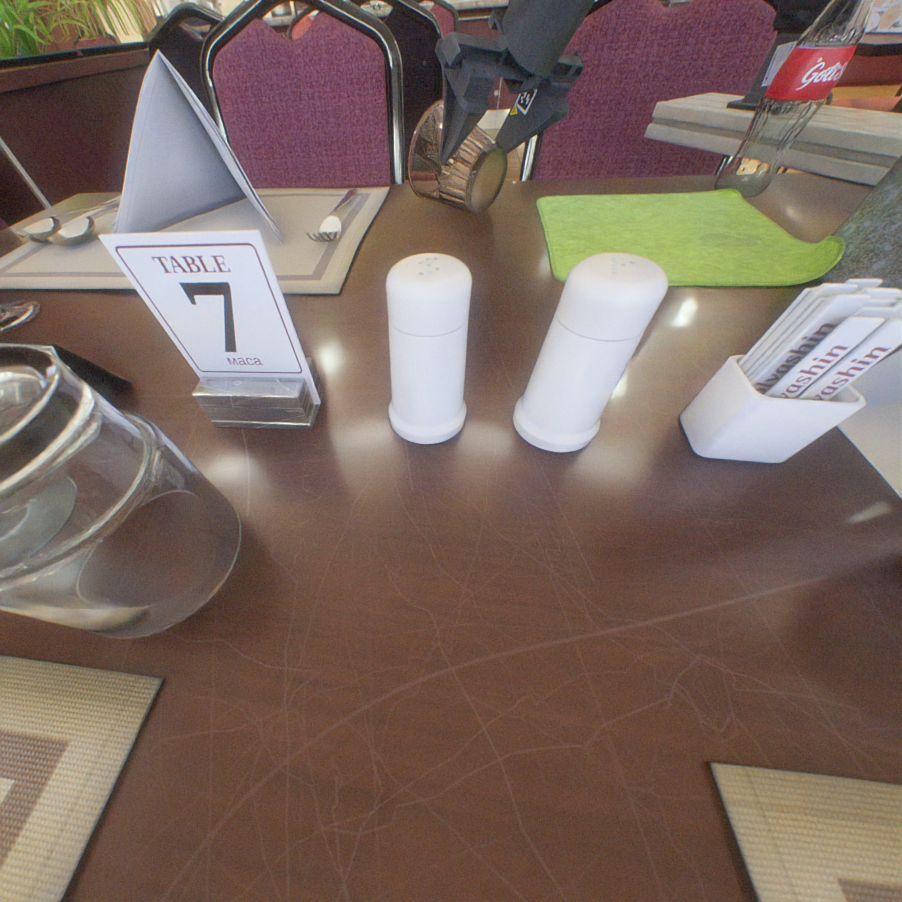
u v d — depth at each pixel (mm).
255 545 163
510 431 198
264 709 124
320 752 116
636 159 648
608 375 148
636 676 124
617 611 138
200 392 190
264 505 177
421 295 131
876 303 124
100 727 121
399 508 171
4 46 956
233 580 154
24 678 131
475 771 111
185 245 139
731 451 171
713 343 236
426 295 130
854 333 125
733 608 136
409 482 180
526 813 105
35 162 970
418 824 105
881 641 127
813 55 307
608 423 197
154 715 125
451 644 134
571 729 116
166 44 1065
